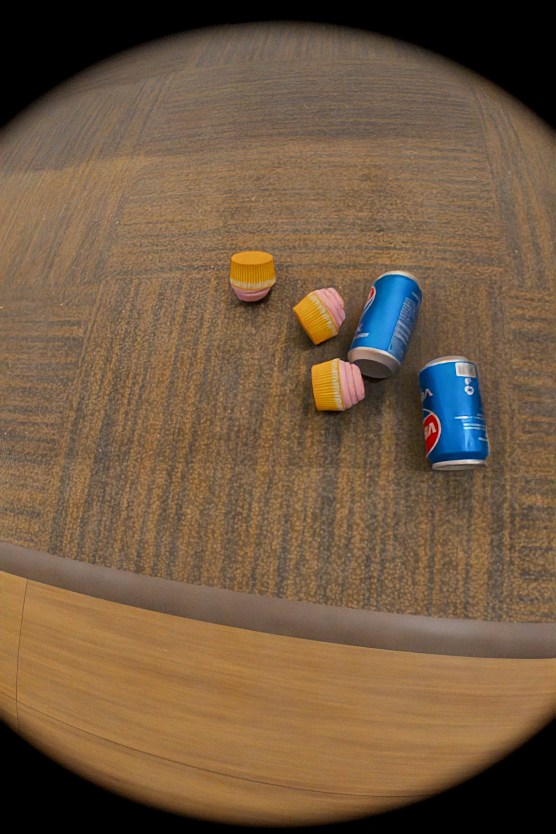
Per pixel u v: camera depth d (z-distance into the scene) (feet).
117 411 1.584
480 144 1.693
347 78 1.973
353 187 1.717
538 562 1.189
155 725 1.228
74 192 2.031
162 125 2.080
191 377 1.572
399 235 1.606
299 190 1.758
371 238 1.622
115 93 2.314
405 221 1.622
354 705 1.161
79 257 1.867
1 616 1.421
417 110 1.816
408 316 1.299
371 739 1.120
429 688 1.139
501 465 1.294
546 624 1.128
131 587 1.369
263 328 1.582
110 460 1.529
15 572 1.460
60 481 1.540
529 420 1.318
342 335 1.519
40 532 1.493
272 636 1.262
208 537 1.386
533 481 1.261
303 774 1.116
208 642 1.286
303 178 1.777
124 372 1.630
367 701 1.158
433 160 1.699
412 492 1.319
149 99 2.201
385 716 1.136
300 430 1.441
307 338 1.539
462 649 1.151
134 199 1.921
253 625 1.276
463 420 1.152
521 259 1.490
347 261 1.608
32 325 1.796
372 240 1.619
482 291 1.478
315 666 1.215
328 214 1.692
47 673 1.331
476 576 1.212
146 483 1.479
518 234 1.524
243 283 1.468
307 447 1.419
